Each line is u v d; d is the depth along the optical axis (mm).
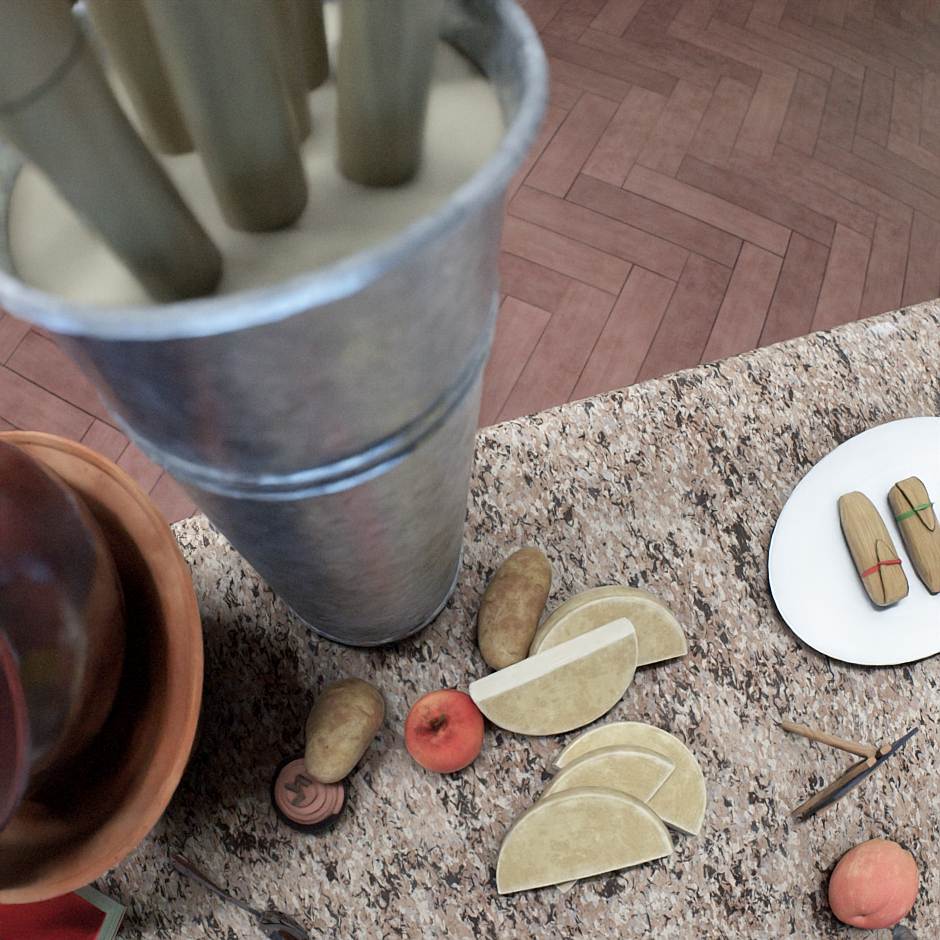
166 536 435
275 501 325
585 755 588
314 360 230
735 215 2069
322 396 251
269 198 222
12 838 404
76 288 230
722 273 1980
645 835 535
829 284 1980
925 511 684
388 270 194
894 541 706
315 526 359
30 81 122
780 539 695
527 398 1818
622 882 590
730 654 669
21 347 1880
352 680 626
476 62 271
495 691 605
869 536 679
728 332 1903
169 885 581
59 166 150
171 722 400
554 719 619
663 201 2080
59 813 427
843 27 2552
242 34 161
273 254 234
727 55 2397
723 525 719
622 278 1964
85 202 166
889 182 2169
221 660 664
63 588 351
